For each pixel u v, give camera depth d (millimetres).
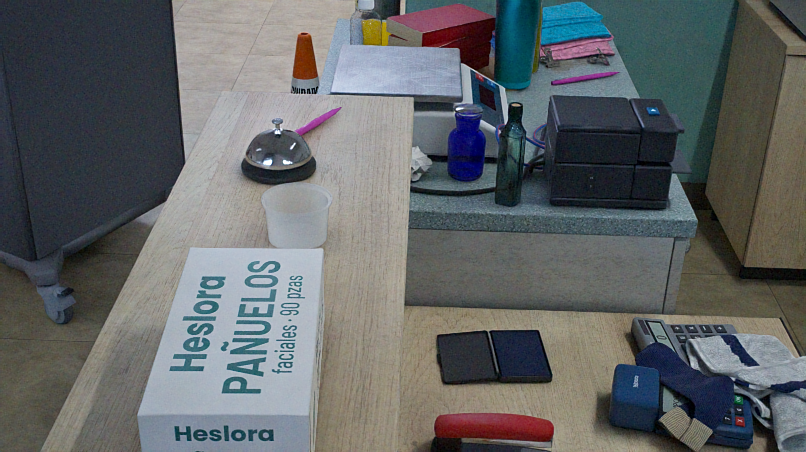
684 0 3166
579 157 1469
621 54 3251
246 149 1175
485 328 1495
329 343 887
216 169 1184
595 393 1367
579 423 1312
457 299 1557
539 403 1346
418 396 1352
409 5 3193
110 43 2795
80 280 3004
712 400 1281
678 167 1511
